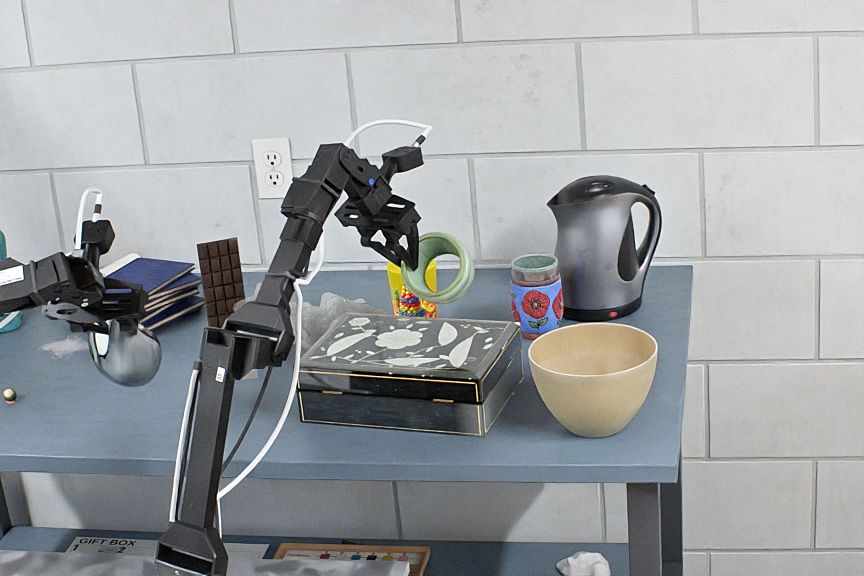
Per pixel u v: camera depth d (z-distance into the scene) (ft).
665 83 8.699
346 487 10.071
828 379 9.189
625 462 6.895
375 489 10.037
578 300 8.366
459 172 9.122
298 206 6.973
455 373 7.199
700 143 8.793
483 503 9.933
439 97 8.971
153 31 9.129
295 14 8.936
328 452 7.237
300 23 8.951
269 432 7.483
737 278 9.056
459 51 8.846
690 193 8.915
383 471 7.111
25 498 10.607
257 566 7.394
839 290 8.968
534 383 7.745
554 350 7.368
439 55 8.876
